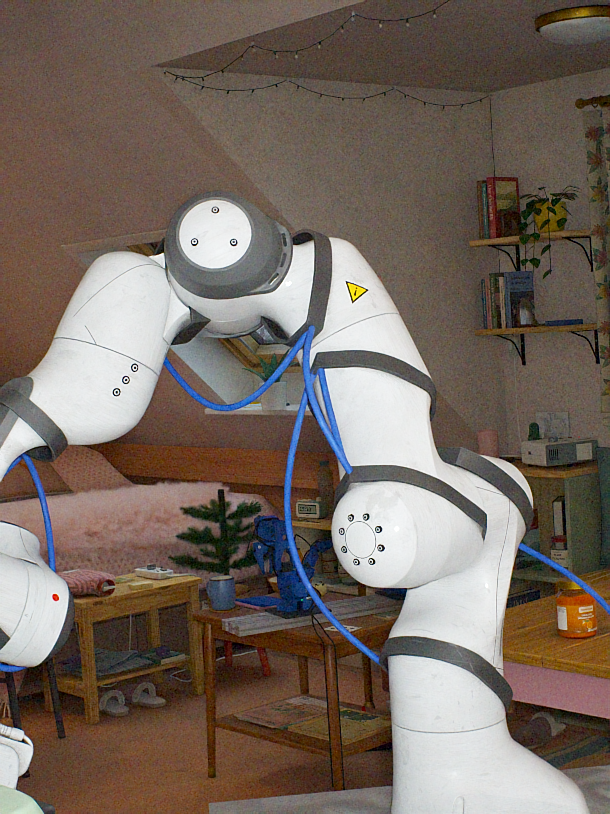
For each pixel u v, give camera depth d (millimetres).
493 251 5420
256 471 6557
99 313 1375
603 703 2574
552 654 2613
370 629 4060
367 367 1344
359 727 4252
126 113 4689
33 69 4746
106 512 5649
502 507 1366
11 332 6839
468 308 5331
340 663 5806
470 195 5335
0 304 6612
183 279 1349
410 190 5129
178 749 4773
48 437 1338
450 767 1333
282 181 4739
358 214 4964
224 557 5692
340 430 1361
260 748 4725
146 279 1394
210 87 4543
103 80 4591
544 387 5319
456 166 5285
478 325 5367
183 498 5922
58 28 4469
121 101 4643
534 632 2797
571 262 5174
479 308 5371
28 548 1403
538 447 4955
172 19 4140
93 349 1365
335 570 6044
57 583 1359
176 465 7027
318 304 1361
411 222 5133
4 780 1404
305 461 6290
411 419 1334
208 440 6750
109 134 4854
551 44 4463
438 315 5227
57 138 5053
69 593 1365
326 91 4864
